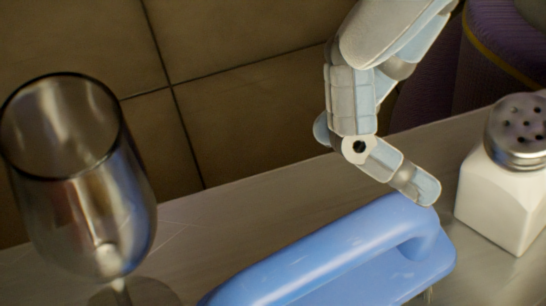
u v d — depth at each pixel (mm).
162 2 1922
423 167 758
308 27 1888
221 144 1794
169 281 728
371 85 587
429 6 562
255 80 1845
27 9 1926
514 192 674
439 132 769
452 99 1599
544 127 657
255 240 739
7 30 1908
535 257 726
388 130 1793
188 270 731
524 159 651
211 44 1880
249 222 745
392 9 560
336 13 1898
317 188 754
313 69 1850
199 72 1856
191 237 741
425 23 566
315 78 1842
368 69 585
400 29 559
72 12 1920
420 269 686
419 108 1604
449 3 601
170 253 737
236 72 1853
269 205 750
